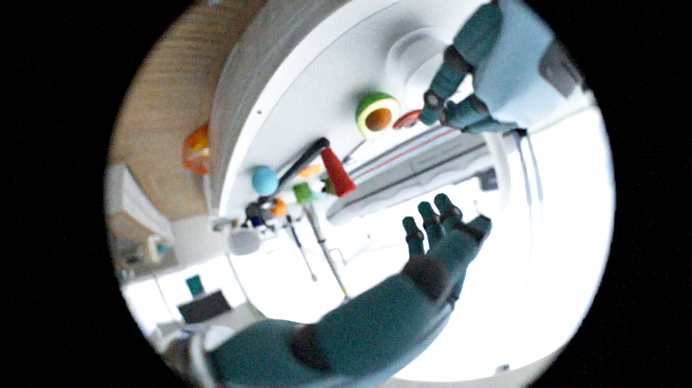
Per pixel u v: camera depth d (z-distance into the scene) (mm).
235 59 213
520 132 291
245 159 212
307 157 281
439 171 1236
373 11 62
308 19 70
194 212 1703
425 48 82
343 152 391
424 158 1304
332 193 506
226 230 2373
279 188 333
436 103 67
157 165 476
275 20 96
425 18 68
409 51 94
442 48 72
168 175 679
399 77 148
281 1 91
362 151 411
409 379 384
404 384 356
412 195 1499
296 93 140
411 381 363
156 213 747
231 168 212
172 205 1057
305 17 70
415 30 72
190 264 1492
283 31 84
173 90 230
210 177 422
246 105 139
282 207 534
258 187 245
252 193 376
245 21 217
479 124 66
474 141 1019
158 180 582
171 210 1112
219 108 273
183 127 503
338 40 89
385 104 180
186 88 305
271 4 116
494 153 516
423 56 84
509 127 56
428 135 485
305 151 297
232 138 179
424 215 104
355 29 80
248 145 186
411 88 117
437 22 71
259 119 150
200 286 1450
